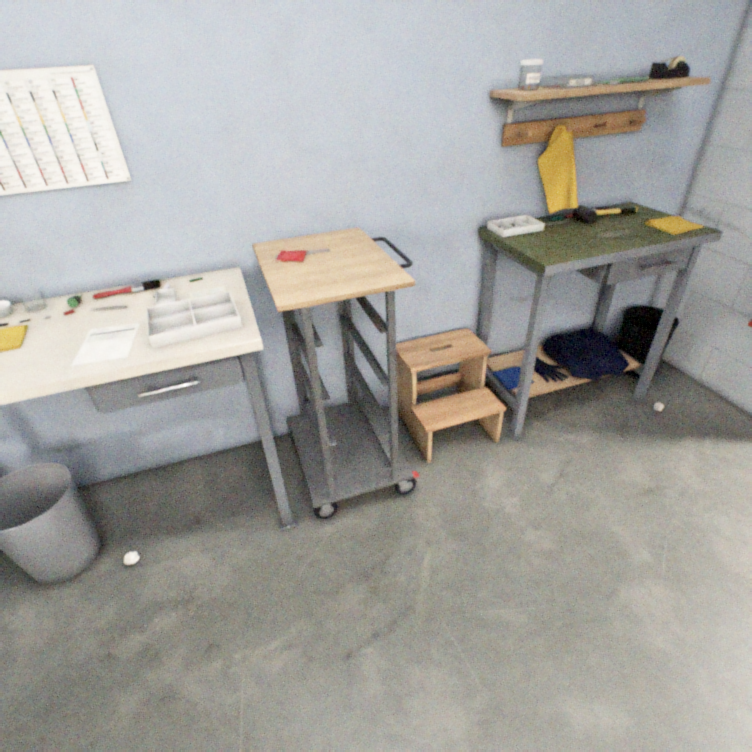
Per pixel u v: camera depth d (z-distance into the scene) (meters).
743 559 1.708
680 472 2.053
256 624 1.591
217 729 1.350
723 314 2.347
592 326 2.690
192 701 1.411
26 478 1.754
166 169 1.571
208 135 1.558
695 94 2.087
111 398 1.352
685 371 2.627
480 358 2.199
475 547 1.795
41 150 1.429
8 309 1.557
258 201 1.722
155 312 1.489
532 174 2.034
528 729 1.319
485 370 2.212
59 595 1.707
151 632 1.584
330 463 1.712
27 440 1.929
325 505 1.874
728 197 2.196
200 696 1.421
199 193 1.643
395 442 1.766
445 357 2.112
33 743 1.341
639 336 2.487
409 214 1.946
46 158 1.443
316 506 1.814
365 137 1.725
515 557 1.754
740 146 2.098
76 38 1.325
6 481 1.711
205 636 1.566
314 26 1.492
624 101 1.991
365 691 1.413
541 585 1.660
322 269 1.510
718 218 2.262
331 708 1.381
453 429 2.340
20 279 1.604
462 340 2.224
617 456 2.146
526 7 1.667
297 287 1.405
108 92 1.412
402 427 2.369
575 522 1.867
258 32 1.454
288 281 1.444
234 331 1.407
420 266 2.098
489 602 1.619
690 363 2.586
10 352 1.362
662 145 2.176
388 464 1.862
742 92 2.042
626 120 2.023
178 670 1.483
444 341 2.223
